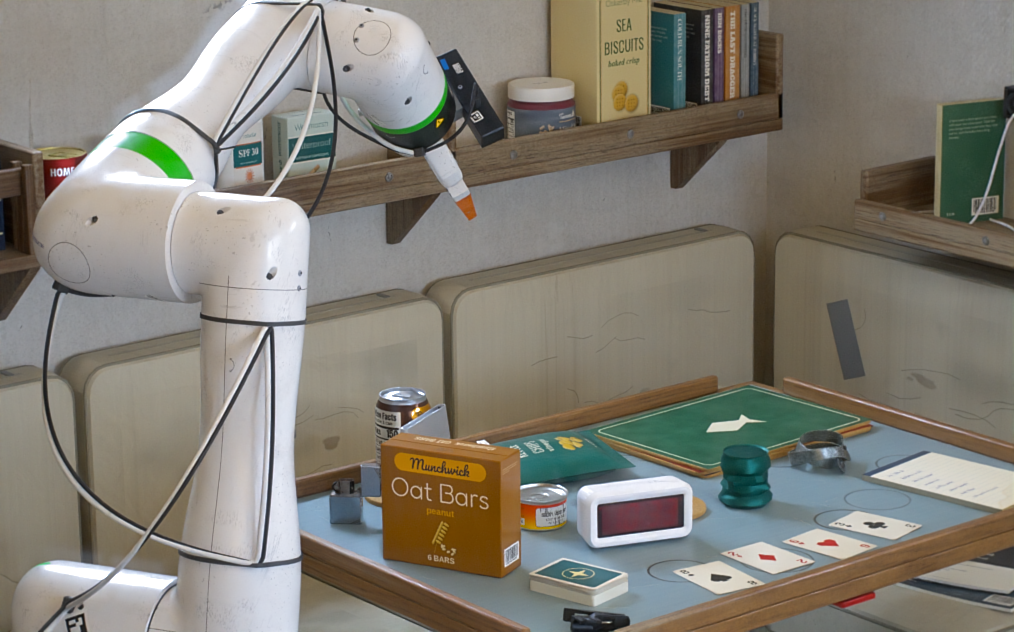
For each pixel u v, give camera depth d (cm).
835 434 368.4
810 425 377.6
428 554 332.1
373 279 433.6
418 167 415.5
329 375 420.2
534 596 322.9
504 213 446.5
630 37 439.1
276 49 328.8
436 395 433.5
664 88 448.1
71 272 301.4
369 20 330.5
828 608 398.9
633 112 442.3
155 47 402.9
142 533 294.3
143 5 400.4
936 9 443.7
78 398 397.9
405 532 332.9
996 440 367.0
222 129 313.6
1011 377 431.7
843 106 462.6
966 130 432.5
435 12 431.2
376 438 353.7
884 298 449.5
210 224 295.0
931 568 333.9
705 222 472.5
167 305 412.2
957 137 432.1
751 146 475.5
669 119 443.0
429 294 437.3
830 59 463.1
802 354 465.8
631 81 440.9
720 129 450.0
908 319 446.2
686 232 465.5
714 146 456.4
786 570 329.6
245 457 295.4
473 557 329.4
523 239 449.8
